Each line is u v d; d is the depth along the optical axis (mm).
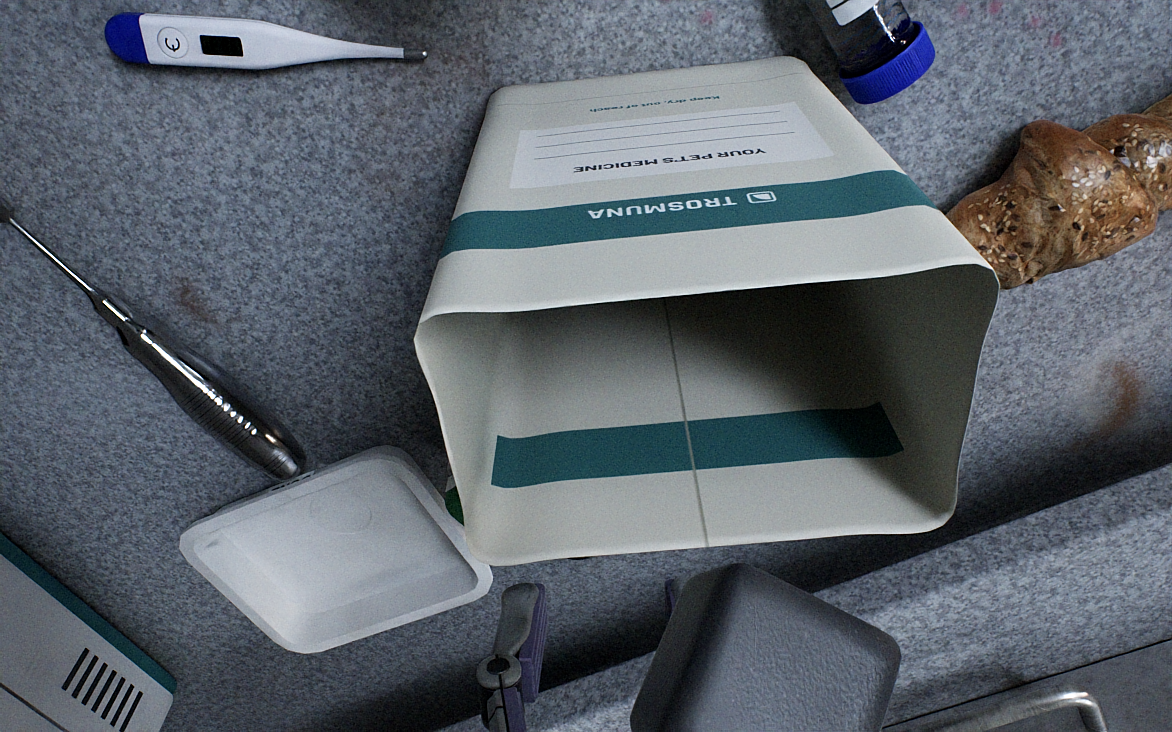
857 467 248
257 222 376
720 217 214
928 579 387
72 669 486
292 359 418
